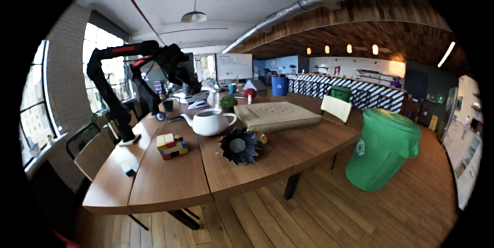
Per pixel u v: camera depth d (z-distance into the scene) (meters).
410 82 2.107
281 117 0.470
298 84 5.263
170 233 0.540
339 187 0.899
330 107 1.101
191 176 0.250
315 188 0.941
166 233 0.530
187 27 2.620
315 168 1.182
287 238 0.557
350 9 1.148
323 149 0.328
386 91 2.306
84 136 0.826
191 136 0.430
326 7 1.447
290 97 4.758
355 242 0.385
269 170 0.268
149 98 0.634
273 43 4.330
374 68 3.803
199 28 2.905
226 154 0.289
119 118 0.327
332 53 4.877
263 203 0.856
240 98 1.047
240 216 0.748
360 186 0.805
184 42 4.571
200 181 0.238
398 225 0.312
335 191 0.868
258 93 2.394
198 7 1.815
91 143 0.359
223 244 0.527
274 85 4.933
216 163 0.294
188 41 4.556
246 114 0.515
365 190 0.760
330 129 0.445
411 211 0.336
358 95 3.255
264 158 0.309
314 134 0.414
